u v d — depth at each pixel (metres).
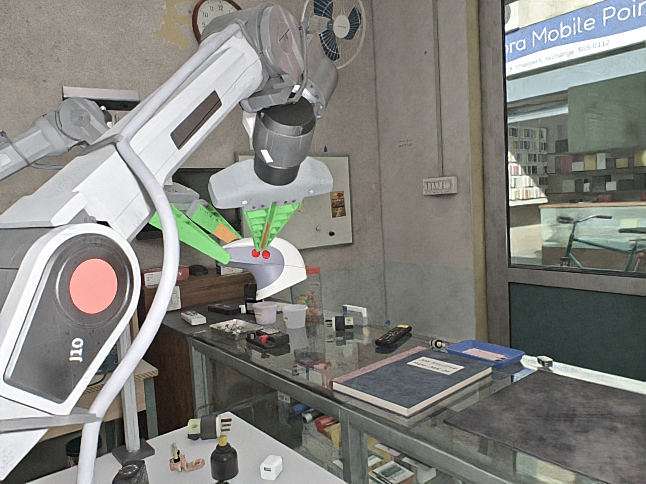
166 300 0.234
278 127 0.455
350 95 2.870
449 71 2.572
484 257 2.634
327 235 2.773
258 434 0.972
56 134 0.656
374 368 1.079
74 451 1.807
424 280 2.837
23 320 0.209
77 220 0.255
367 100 2.955
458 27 2.506
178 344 1.628
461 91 2.527
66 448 1.823
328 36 2.536
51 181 0.278
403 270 2.958
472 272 2.576
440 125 2.635
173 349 1.669
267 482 0.803
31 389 0.210
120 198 0.275
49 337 0.218
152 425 1.597
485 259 2.641
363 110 2.937
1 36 1.805
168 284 0.235
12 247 0.231
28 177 1.870
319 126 2.734
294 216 2.628
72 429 1.448
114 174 0.272
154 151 0.298
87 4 1.981
